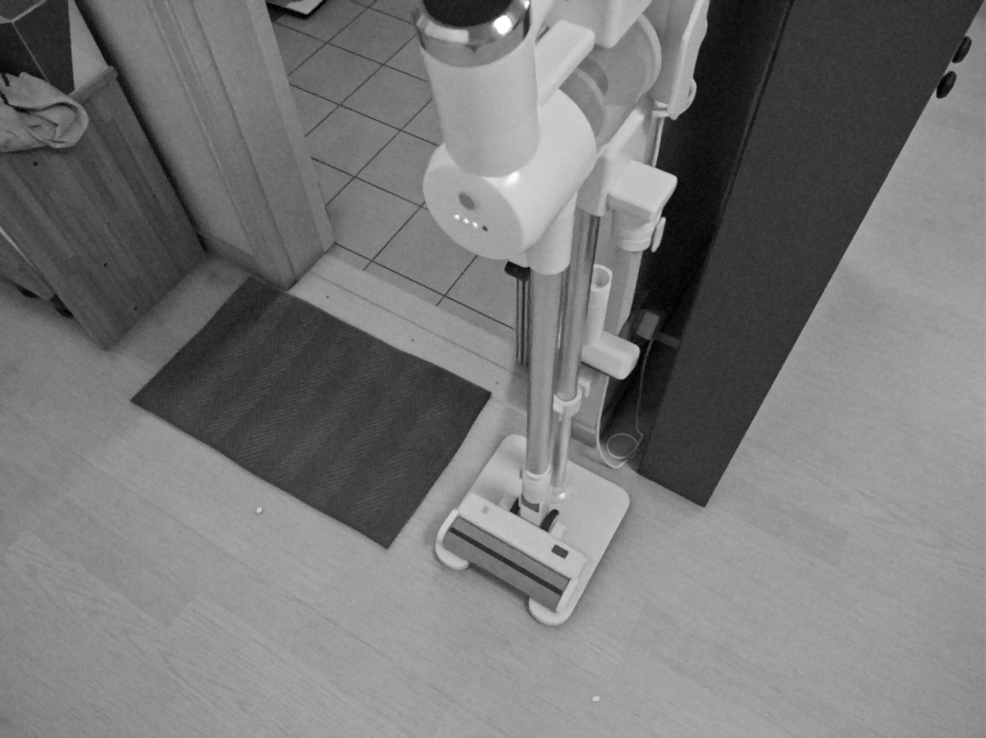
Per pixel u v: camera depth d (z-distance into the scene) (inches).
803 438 58.97
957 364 62.62
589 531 53.82
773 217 32.74
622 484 56.92
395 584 52.90
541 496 48.29
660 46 26.11
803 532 54.87
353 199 72.88
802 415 60.07
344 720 48.24
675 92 25.85
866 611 51.84
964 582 52.90
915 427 59.47
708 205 58.36
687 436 49.70
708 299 38.79
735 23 39.01
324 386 61.35
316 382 61.58
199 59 47.74
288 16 88.87
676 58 26.11
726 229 34.64
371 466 57.54
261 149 55.90
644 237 29.10
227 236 65.57
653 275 50.39
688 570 53.39
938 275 67.70
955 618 51.58
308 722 48.18
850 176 29.34
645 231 28.82
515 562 50.38
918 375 62.05
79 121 50.48
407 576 53.20
